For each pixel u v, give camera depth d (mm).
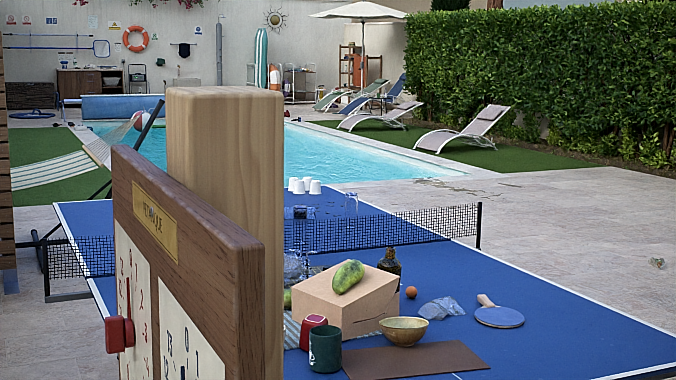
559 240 6450
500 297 2607
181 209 601
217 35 18957
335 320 2198
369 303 2238
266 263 714
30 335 4224
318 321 2118
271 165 699
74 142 11967
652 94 10707
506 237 6521
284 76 20080
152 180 704
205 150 671
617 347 2192
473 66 14268
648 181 9317
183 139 675
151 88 18744
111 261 2776
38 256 5609
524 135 12825
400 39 17849
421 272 2875
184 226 595
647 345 2210
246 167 689
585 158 11053
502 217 7267
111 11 18057
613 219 7258
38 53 17573
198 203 601
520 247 6209
